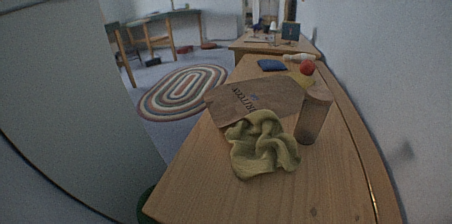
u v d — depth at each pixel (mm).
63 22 176
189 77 1740
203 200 198
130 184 430
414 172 132
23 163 116
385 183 172
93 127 300
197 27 3053
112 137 363
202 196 204
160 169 603
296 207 179
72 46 214
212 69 1914
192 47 2944
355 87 393
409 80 171
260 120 291
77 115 254
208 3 2667
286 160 226
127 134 421
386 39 231
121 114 392
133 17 3190
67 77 218
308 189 199
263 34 1139
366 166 210
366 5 288
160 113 1175
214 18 2764
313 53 700
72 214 150
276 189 207
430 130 116
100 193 308
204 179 228
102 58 301
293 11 2074
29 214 50
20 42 100
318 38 819
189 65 2107
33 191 90
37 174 147
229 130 288
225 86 483
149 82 1735
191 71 1899
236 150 247
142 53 3328
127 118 417
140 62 2608
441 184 74
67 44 201
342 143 264
